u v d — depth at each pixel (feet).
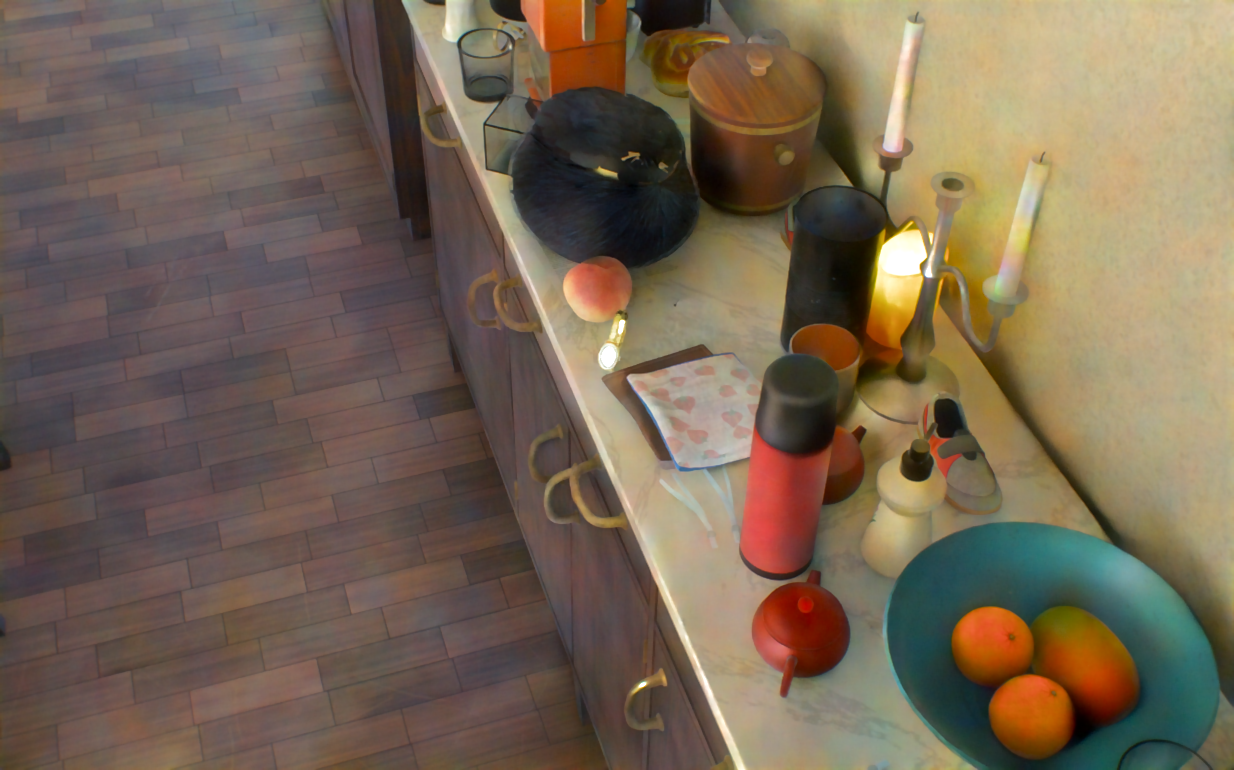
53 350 9.705
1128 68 4.463
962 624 4.503
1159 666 4.479
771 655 4.532
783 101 5.911
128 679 7.899
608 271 5.640
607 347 5.562
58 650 8.026
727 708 4.533
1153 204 4.494
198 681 7.895
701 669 4.636
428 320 9.956
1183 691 4.365
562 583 7.114
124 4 12.806
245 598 8.289
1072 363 5.144
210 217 10.719
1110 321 4.859
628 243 5.691
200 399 9.400
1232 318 4.252
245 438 9.163
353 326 9.905
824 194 5.376
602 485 5.697
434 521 8.705
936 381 5.462
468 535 8.632
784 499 4.573
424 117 7.244
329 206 10.827
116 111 11.657
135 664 7.968
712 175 6.165
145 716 7.738
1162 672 4.462
